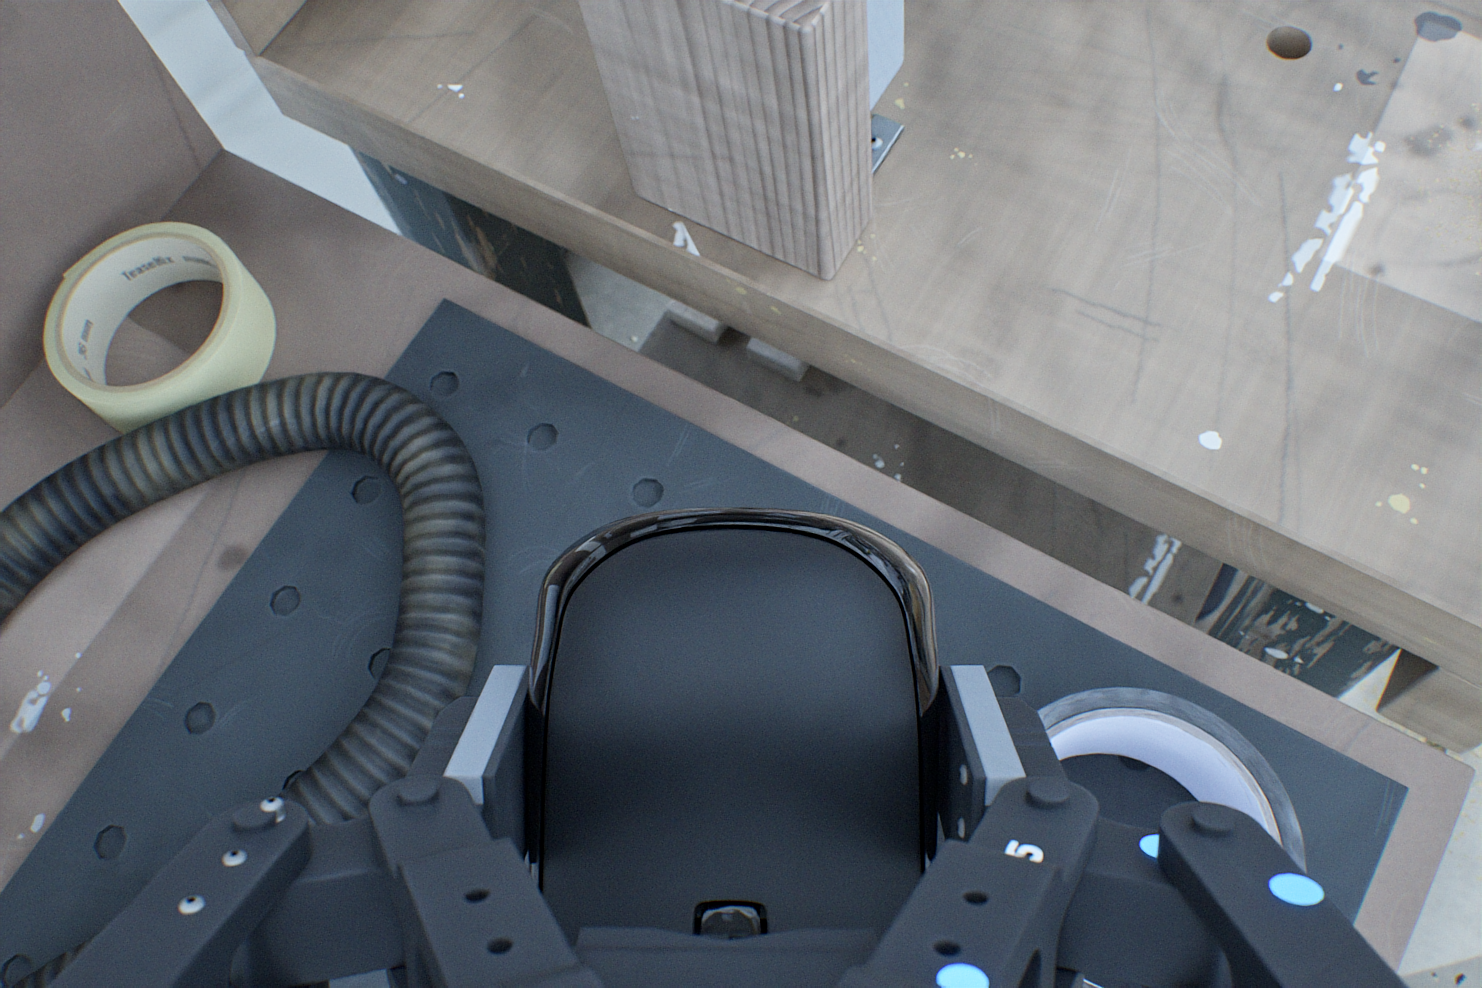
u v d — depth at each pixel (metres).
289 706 0.516
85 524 0.540
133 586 0.550
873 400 0.980
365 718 0.477
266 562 0.543
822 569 0.181
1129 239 0.537
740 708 0.171
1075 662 0.487
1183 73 0.569
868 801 0.176
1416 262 0.518
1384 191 0.533
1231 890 0.137
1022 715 0.188
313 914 0.151
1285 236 0.530
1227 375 0.507
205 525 0.558
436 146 0.607
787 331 0.568
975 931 0.123
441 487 0.512
